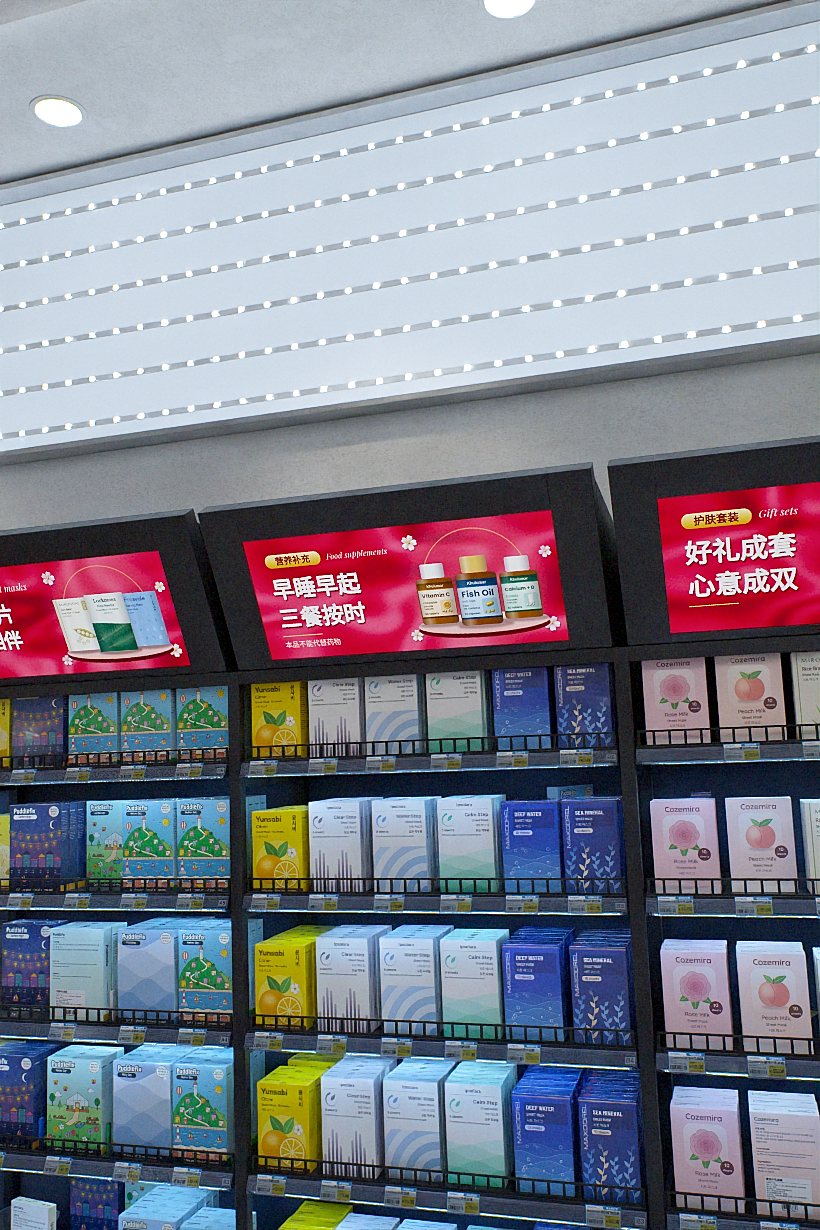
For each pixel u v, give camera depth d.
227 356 3.016
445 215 2.860
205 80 2.798
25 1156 2.476
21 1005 2.535
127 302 3.143
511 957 2.220
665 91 2.711
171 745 2.510
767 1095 2.132
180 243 3.108
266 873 2.398
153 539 2.359
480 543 2.175
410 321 2.858
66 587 2.476
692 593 2.107
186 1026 2.400
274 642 2.395
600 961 2.157
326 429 2.906
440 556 2.209
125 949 2.486
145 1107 2.428
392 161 2.926
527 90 2.826
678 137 2.688
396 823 2.318
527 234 2.783
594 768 2.568
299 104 2.916
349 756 2.350
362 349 2.893
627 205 2.709
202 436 3.005
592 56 2.711
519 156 2.813
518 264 2.782
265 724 2.443
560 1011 2.178
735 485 1.996
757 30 2.638
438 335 2.829
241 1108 2.329
